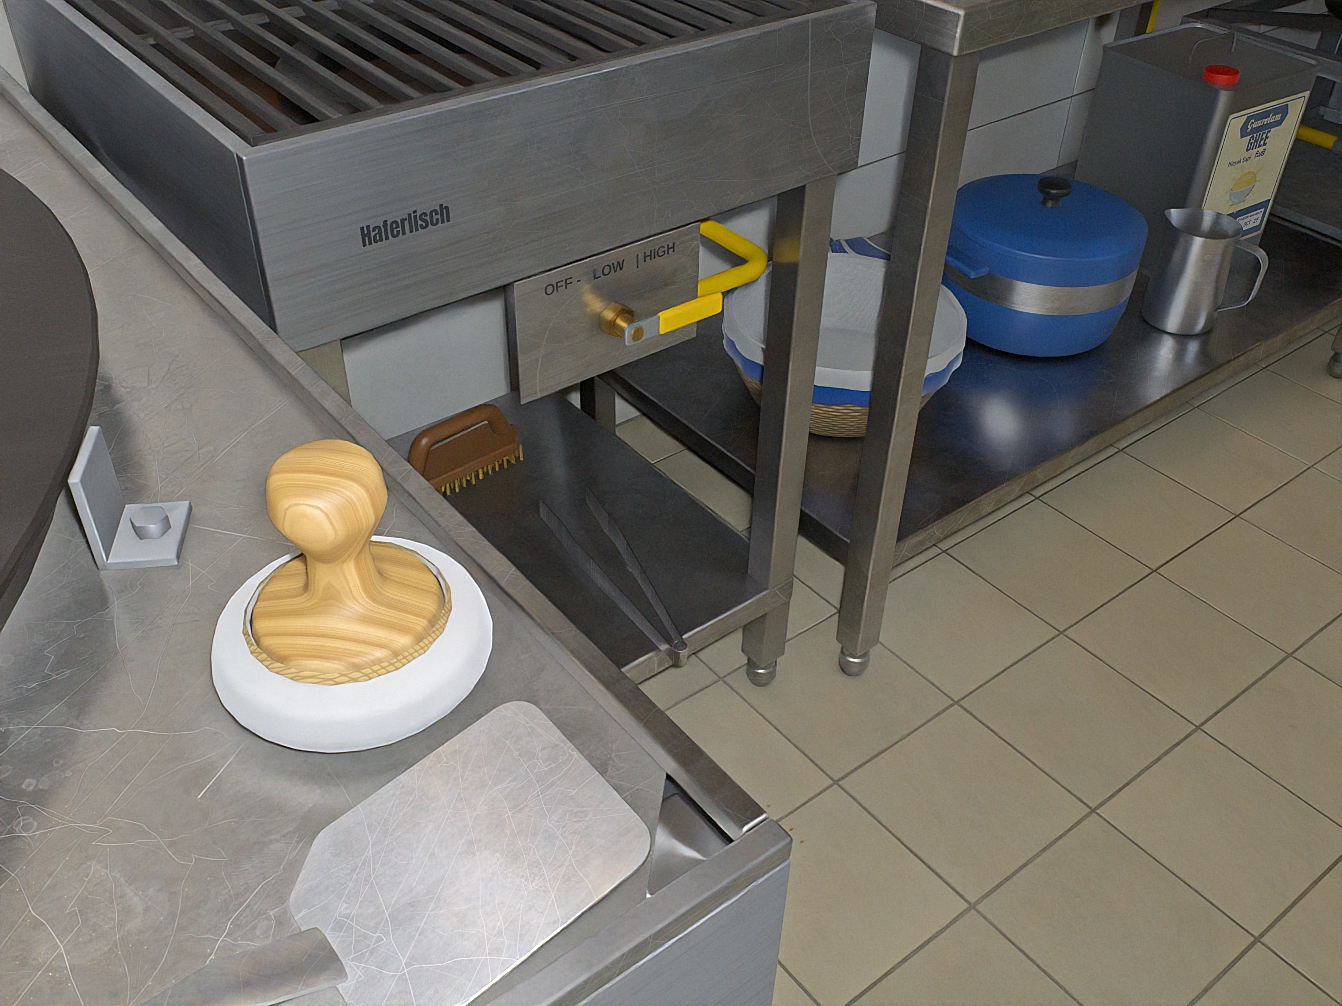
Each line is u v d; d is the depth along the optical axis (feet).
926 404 5.382
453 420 4.872
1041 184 5.561
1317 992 3.963
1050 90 7.198
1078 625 5.268
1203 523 5.827
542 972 1.233
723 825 1.409
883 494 4.386
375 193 2.689
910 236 3.814
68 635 1.643
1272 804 4.546
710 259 6.147
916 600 5.371
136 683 1.579
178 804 1.433
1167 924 4.146
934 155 3.619
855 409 4.963
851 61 3.393
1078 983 3.971
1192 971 4.012
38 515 1.583
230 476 1.920
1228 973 4.010
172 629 1.656
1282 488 6.053
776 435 4.175
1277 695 4.973
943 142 3.597
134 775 1.464
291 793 1.448
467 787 1.397
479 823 1.363
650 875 1.378
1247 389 6.747
